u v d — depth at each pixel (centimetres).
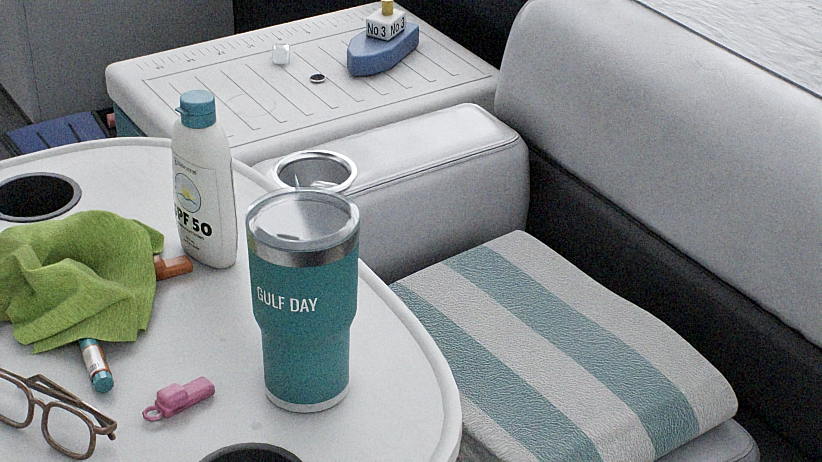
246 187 137.5
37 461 102.4
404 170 163.6
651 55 159.0
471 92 194.6
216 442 104.7
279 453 103.5
